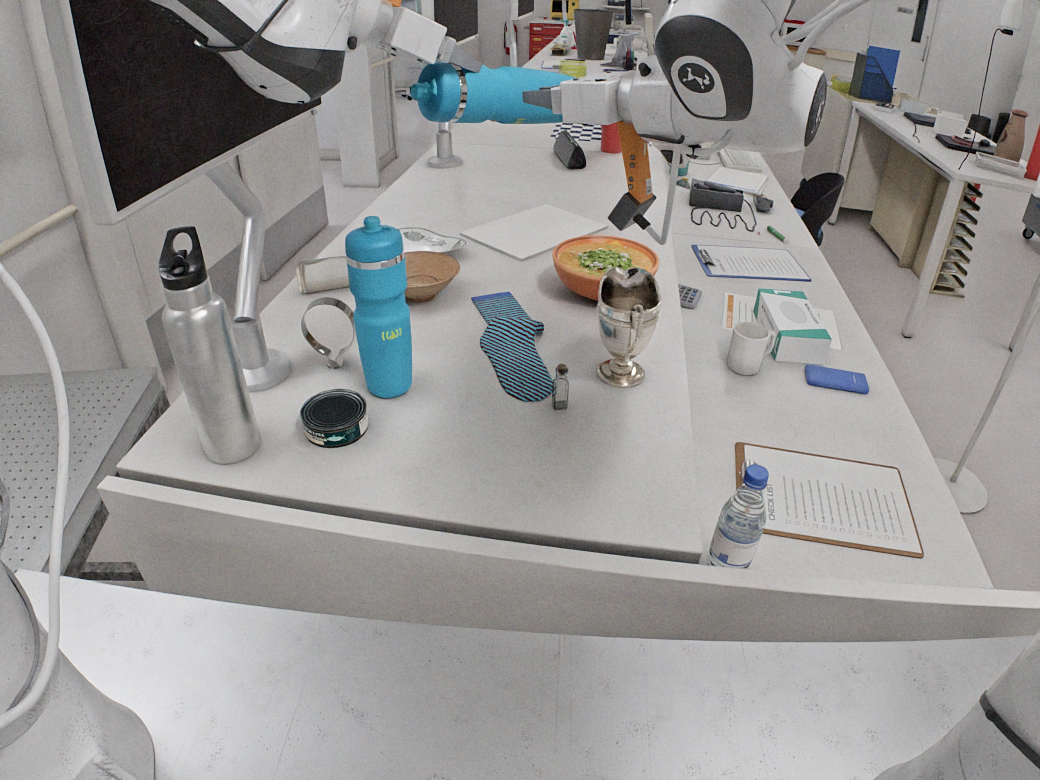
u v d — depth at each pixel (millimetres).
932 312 3382
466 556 671
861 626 640
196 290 652
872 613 626
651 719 510
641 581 649
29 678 335
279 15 476
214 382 703
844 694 521
